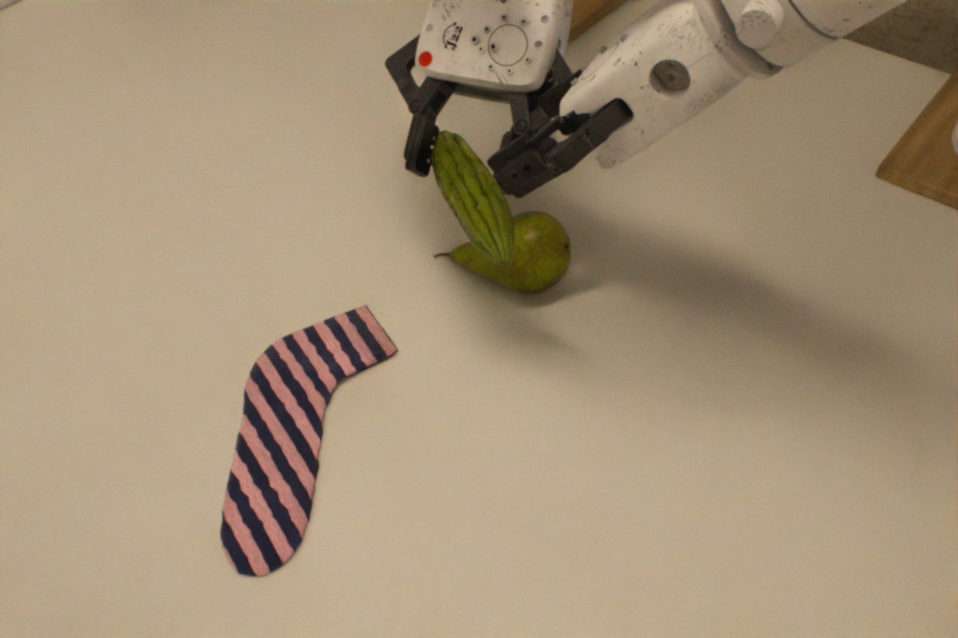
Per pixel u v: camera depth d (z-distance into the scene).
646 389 0.627
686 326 0.666
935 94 0.863
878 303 0.679
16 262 0.724
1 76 0.909
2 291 0.702
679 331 0.663
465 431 0.605
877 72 0.890
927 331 0.660
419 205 0.764
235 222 0.753
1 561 0.546
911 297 0.683
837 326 0.664
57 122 0.854
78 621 0.519
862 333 0.659
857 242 0.725
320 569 0.539
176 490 0.578
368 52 0.929
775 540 0.547
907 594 0.523
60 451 0.599
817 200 0.761
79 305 0.690
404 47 0.662
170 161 0.810
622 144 0.489
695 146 0.814
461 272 0.708
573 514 0.562
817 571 0.533
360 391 0.630
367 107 0.863
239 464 0.583
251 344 0.661
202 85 0.893
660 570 0.535
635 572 0.535
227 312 0.683
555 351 0.652
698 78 0.447
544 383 0.632
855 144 0.812
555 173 0.505
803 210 0.752
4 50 0.943
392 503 0.569
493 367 0.643
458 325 0.670
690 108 0.460
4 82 0.902
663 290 0.692
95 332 0.671
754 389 0.626
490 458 0.590
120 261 0.723
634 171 0.791
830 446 0.593
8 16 0.991
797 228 0.737
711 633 0.509
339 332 0.657
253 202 0.770
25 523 0.563
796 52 0.436
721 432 0.602
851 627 0.510
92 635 0.513
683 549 0.544
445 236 0.737
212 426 0.611
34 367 0.649
